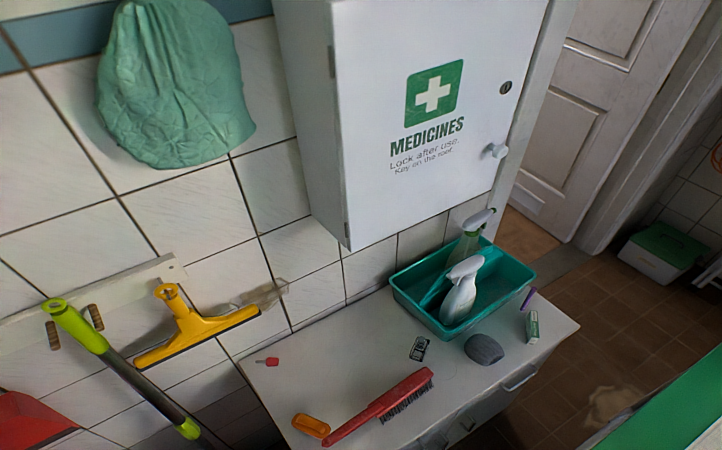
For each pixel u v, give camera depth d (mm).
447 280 1080
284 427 967
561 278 2221
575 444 1662
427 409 988
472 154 754
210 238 747
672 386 1053
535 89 934
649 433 978
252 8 521
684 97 1580
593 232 2232
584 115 1907
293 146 703
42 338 677
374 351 1093
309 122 619
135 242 668
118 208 612
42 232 576
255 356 1090
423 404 996
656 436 973
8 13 408
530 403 1776
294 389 1028
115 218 620
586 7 1678
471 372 1048
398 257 1165
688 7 1399
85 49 460
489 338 1061
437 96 602
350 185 636
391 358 1078
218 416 1251
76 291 663
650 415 1006
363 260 1076
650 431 981
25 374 736
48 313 650
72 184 553
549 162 2200
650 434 977
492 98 673
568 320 1145
